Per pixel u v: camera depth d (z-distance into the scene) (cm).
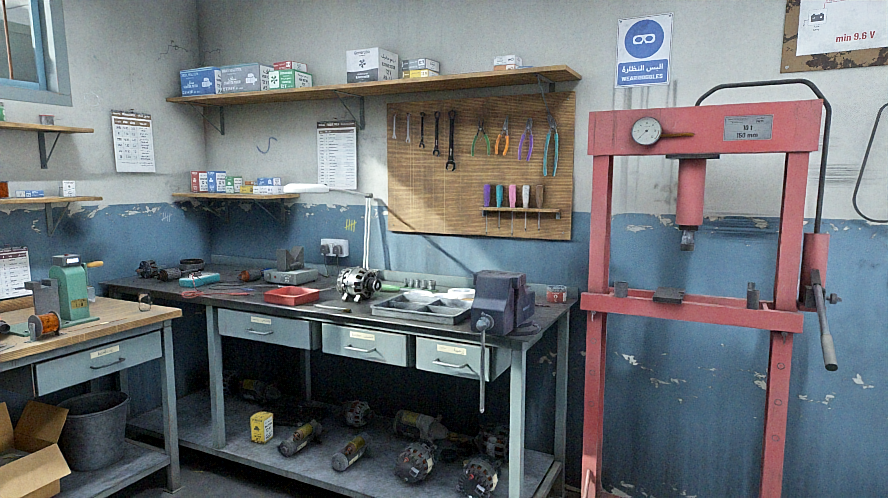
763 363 210.1
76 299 221.5
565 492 249.1
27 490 203.0
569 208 233.8
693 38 207.8
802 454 208.2
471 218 254.3
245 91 281.7
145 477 263.0
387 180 272.0
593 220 199.5
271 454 249.0
